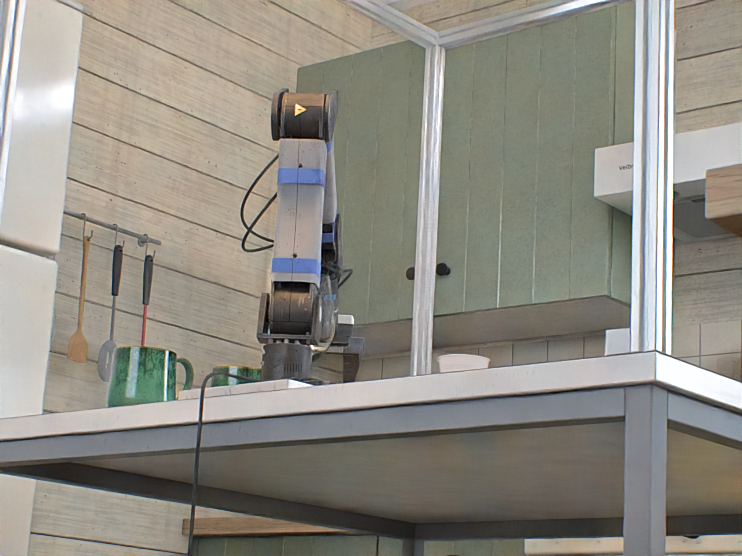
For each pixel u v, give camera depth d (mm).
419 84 4207
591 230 3772
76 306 3790
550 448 2067
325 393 1879
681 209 3677
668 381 1614
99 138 3905
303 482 2556
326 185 2288
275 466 2385
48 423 2201
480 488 2507
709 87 4036
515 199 3930
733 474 2206
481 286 3937
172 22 4146
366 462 2289
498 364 4244
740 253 3880
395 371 4456
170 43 4132
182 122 4136
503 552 3420
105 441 2131
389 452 2180
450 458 2204
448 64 4160
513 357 4219
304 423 1905
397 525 3035
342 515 2920
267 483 2594
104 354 3749
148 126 4039
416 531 3070
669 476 2260
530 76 3984
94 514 3765
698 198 3592
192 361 4071
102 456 2142
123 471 2541
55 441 2199
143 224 3989
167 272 4036
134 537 3855
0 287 2688
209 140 4208
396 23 3227
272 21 4457
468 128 4072
